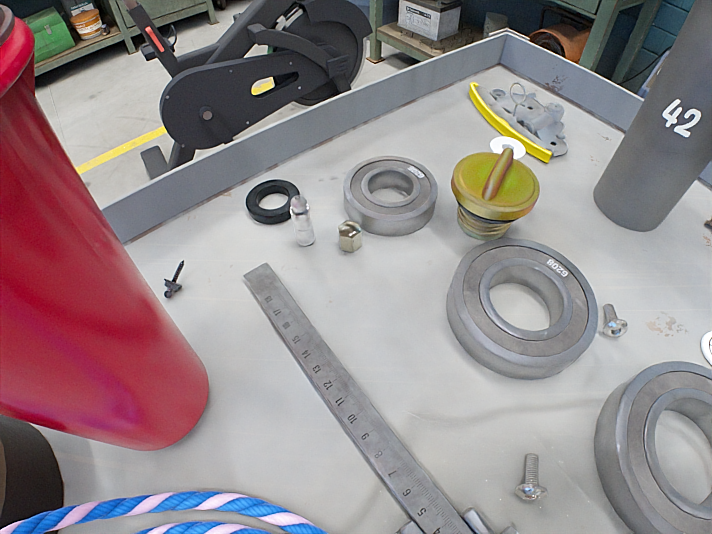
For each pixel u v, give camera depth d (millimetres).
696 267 226
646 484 138
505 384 185
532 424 173
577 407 177
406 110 326
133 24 2139
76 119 1806
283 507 154
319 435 172
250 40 1156
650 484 138
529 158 288
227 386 186
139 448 149
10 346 70
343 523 150
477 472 161
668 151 196
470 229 235
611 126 318
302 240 232
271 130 260
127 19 2097
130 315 106
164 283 222
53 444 164
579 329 184
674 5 1212
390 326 205
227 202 261
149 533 139
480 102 318
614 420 155
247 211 256
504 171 205
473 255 211
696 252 233
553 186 270
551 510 150
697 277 221
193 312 210
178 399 144
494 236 237
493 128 311
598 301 213
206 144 1277
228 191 268
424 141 300
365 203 239
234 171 262
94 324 91
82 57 2275
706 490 149
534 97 325
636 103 291
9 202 61
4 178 59
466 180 216
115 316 99
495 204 206
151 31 964
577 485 156
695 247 236
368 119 314
